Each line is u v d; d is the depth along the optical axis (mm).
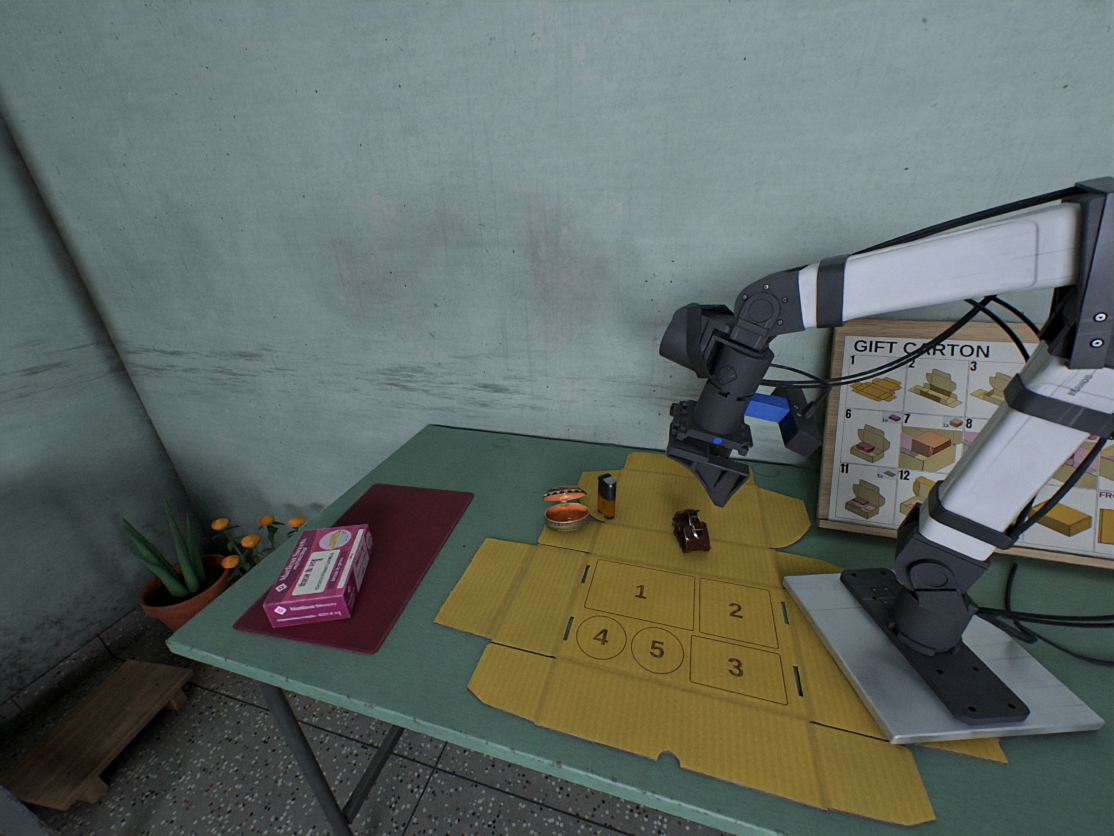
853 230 717
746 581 630
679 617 579
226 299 1154
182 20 871
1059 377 353
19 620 1225
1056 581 616
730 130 705
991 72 598
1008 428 390
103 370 1342
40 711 1281
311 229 994
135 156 1041
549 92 751
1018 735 445
